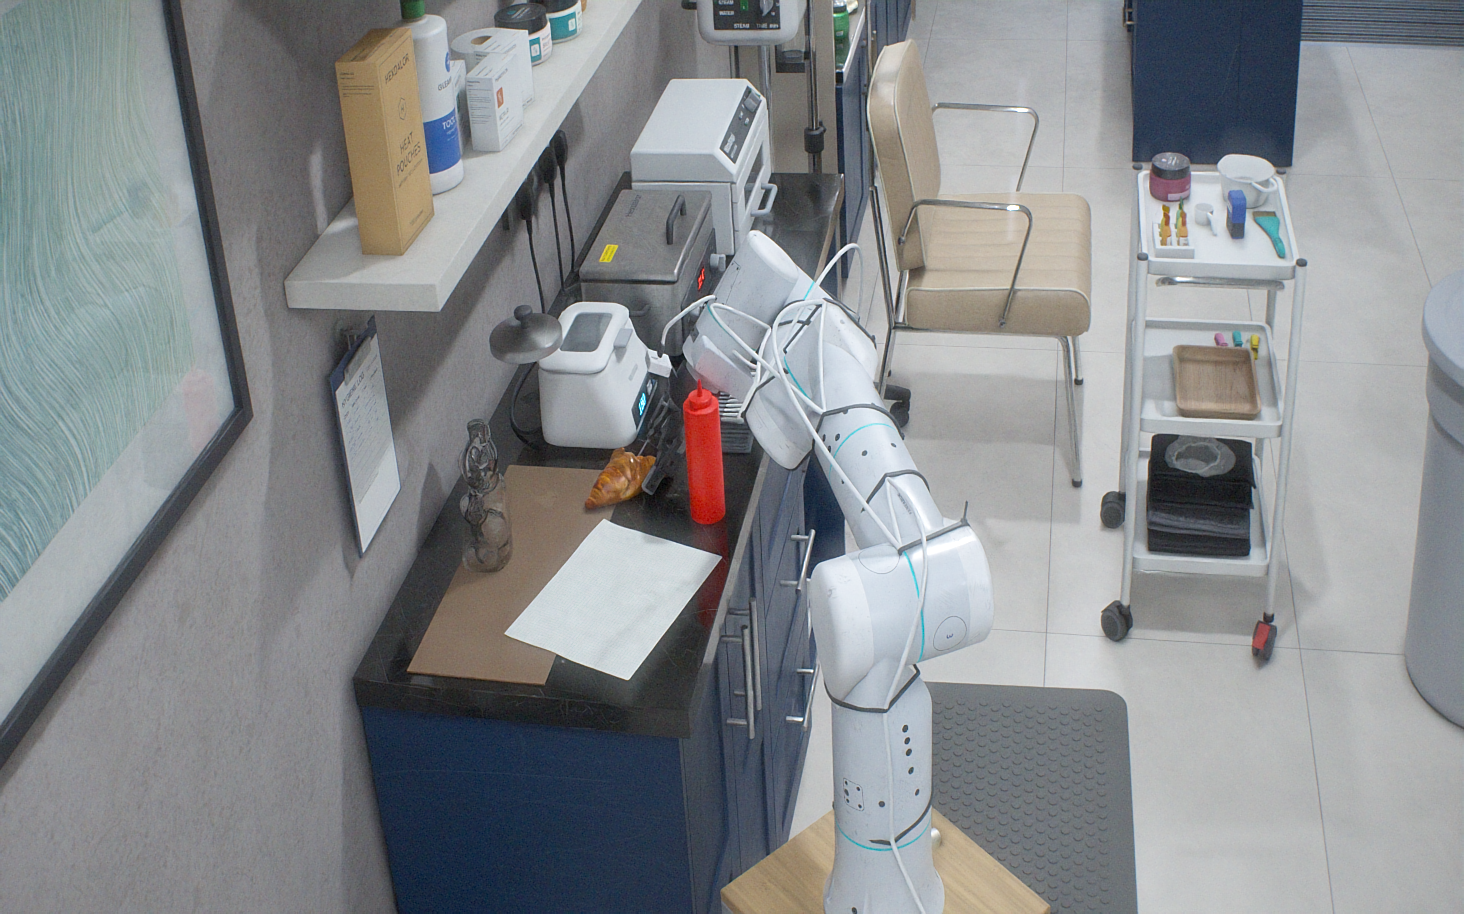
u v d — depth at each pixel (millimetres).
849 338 2154
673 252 2902
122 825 1748
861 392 2077
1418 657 3445
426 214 2176
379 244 2112
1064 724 3512
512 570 2466
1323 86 6197
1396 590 3757
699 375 2522
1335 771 3317
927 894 2022
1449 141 5710
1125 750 3437
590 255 2925
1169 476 3622
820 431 2077
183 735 1875
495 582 2446
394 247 2107
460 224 2168
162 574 1821
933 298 4089
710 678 2442
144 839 1793
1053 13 7074
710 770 2464
